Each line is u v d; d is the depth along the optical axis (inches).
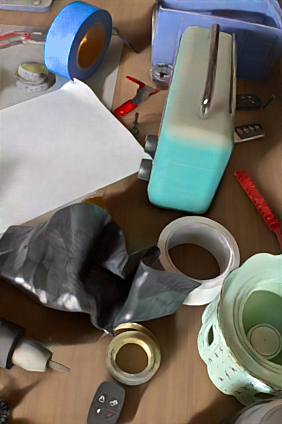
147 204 23.82
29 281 18.71
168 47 29.75
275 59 30.06
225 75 21.56
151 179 21.81
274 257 19.02
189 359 19.04
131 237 22.46
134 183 24.56
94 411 16.71
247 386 16.72
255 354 16.65
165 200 22.09
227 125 19.39
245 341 16.94
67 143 25.65
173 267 19.63
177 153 19.32
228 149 18.94
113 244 20.08
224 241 21.00
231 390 17.83
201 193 21.16
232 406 17.94
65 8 25.42
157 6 32.81
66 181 23.98
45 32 32.39
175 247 22.43
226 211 24.22
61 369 16.92
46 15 34.05
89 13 25.23
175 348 19.28
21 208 22.58
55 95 28.04
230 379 17.17
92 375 18.10
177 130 18.83
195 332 19.84
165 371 18.59
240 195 25.03
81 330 19.24
